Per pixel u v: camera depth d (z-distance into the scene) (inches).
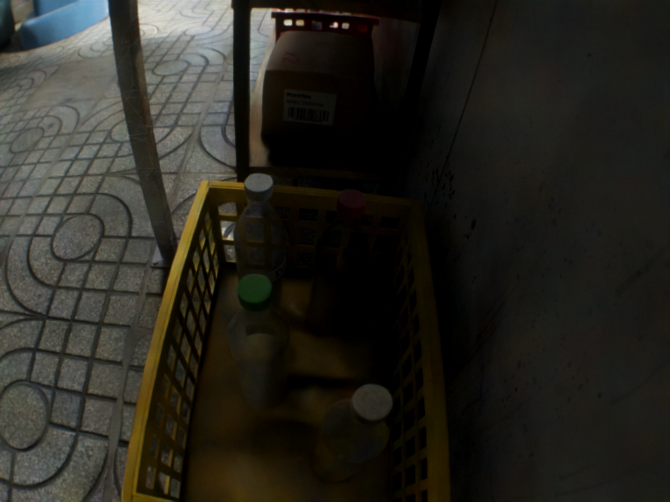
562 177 11.57
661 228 7.08
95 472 19.16
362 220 33.23
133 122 19.47
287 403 23.48
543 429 11.65
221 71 47.78
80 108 41.70
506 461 13.67
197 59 50.13
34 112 41.55
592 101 9.43
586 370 9.90
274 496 19.97
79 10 57.73
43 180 33.39
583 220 10.51
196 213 21.96
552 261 12.27
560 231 11.81
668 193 6.74
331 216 33.17
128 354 24.24
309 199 23.90
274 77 28.25
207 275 25.02
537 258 13.26
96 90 44.53
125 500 12.67
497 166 16.38
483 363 17.05
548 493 10.40
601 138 9.29
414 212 23.62
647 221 7.62
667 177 6.71
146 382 15.93
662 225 7.04
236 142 28.21
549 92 11.77
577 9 8.98
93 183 33.45
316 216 33.01
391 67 36.29
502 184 15.97
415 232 22.69
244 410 22.92
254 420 22.62
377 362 25.65
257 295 15.21
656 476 5.93
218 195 23.80
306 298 28.05
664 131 6.57
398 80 33.70
